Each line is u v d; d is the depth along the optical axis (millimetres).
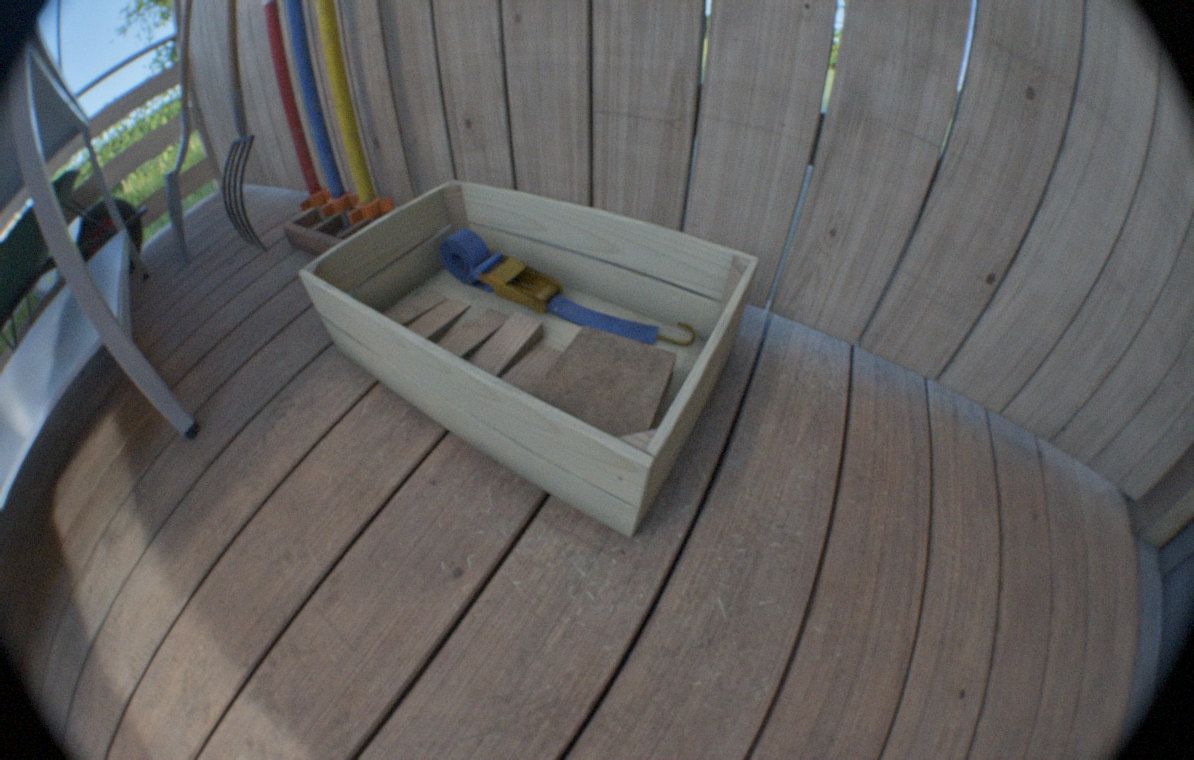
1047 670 151
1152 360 147
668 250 477
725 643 287
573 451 296
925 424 437
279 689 220
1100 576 189
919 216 347
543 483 383
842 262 435
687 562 343
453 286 623
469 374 308
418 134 633
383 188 792
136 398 454
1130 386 196
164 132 940
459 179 667
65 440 344
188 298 683
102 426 396
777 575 327
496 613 310
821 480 395
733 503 383
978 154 249
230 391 478
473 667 274
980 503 344
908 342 442
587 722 269
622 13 353
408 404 471
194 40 718
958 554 306
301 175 942
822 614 294
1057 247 230
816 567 328
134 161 847
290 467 400
